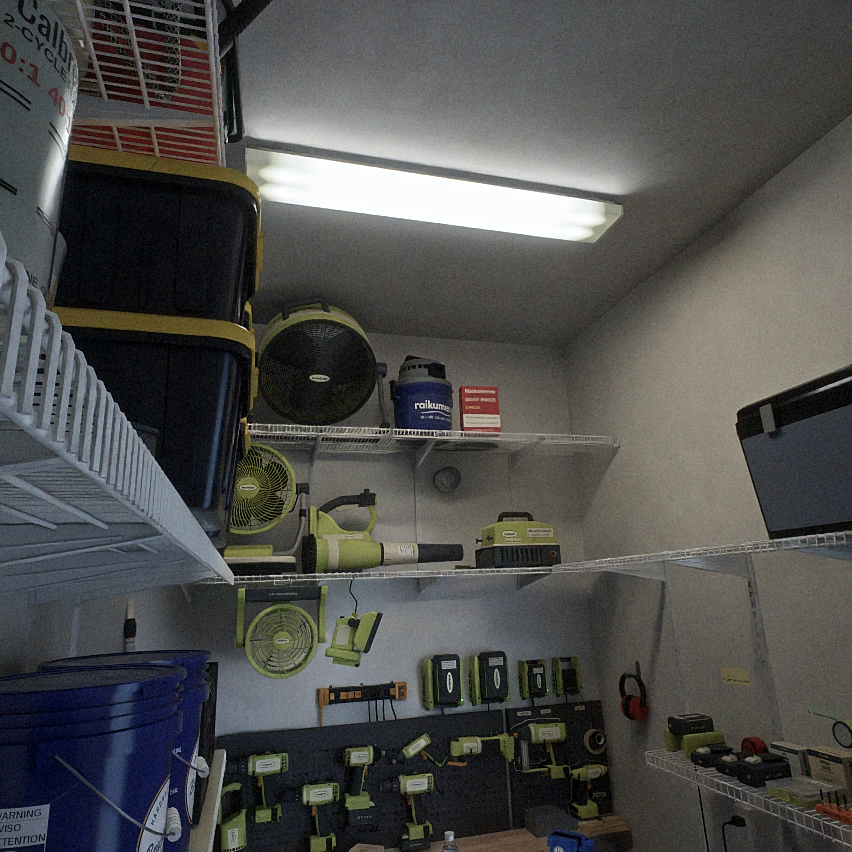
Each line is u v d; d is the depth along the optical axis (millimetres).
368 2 1332
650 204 2079
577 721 2728
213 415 649
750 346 2029
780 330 1914
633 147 1805
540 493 3024
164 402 635
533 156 1826
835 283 1736
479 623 2769
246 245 778
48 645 1469
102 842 758
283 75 1510
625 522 2677
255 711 2432
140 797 808
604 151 1817
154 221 682
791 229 1887
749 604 1995
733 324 2105
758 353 1995
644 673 2511
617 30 1423
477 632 2756
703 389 2236
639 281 2603
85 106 807
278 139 1719
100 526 656
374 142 1745
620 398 2747
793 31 1443
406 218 1997
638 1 1354
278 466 2467
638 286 2645
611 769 2714
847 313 1697
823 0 1369
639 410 2607
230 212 711
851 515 1316
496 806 2541
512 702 2714
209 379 653
